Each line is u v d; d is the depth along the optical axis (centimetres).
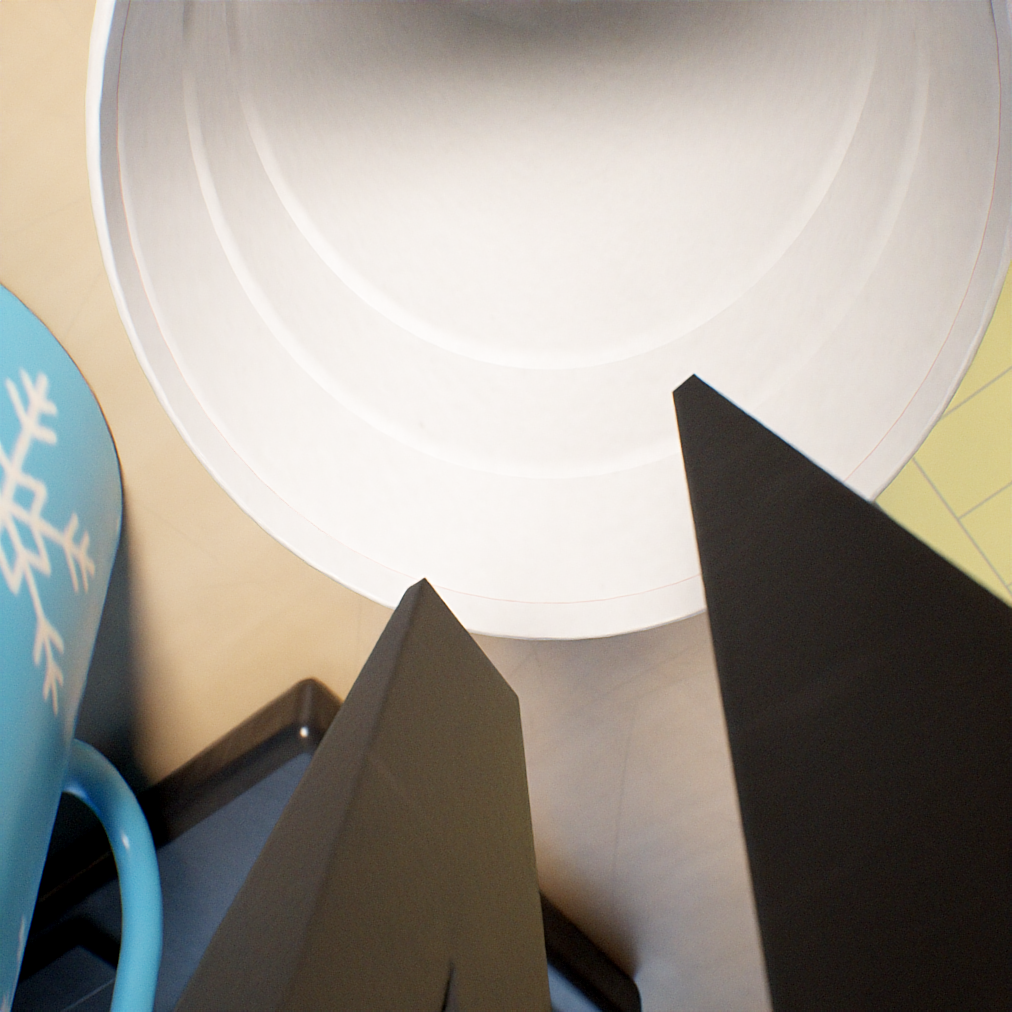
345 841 7.0
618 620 14.3
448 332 15.7
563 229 16.9
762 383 14.4
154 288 12.4
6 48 23.0
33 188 24.5
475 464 15.0
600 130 17.8
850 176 14.0
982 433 26.3
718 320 15.3
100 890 34.1
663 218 16.5
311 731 30.9
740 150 16.0
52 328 26.2
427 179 16.8
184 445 27.9
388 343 15.3
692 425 7.3
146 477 28.4
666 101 17.5
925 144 12.6
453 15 18.7
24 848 22.8
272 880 7.1
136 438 27.8
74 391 26.3
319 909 6.6
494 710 8.6
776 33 16.0
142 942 29.5
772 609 5.7
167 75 12.1
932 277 12.6
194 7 12.1
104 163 11.3
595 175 17.4
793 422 14.1
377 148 16.4
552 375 15.8
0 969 21.8
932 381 12.6
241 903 7.1
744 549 6.1
